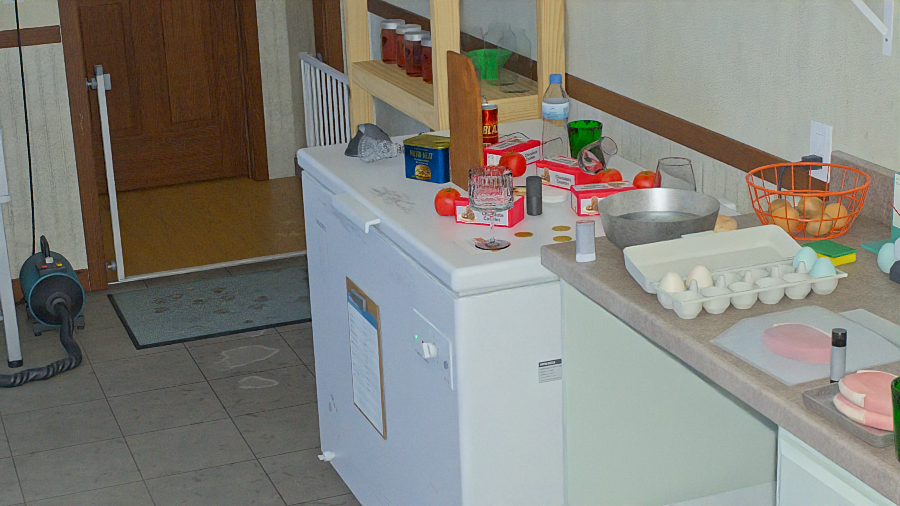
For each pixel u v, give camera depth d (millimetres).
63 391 4709
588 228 2737
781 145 3224
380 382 3492
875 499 1987
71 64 5353
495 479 3088
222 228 6292
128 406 4579
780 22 3160
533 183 3226
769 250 2692
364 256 3489
